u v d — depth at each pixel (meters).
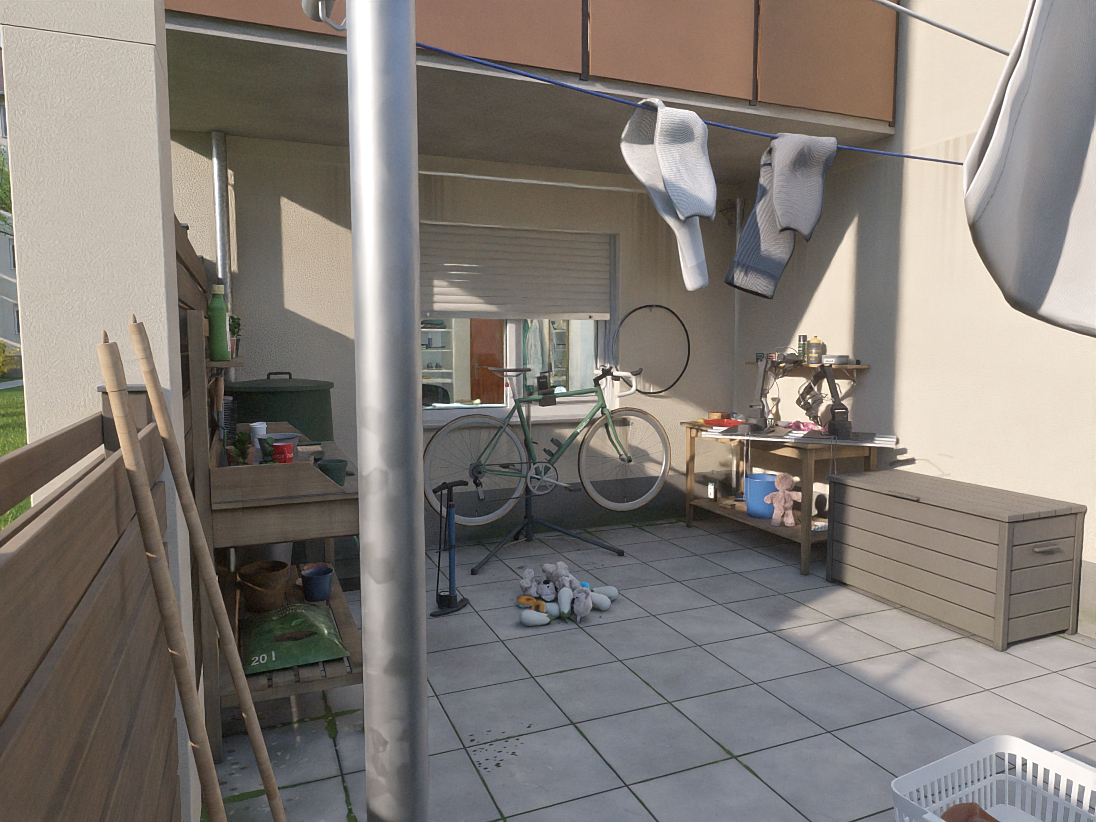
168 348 1.767
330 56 3.109
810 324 4.992
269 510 2.386
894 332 4.349
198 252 4.267
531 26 3.357
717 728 2.591
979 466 3.874
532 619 3.501
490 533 5.107
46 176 1.645
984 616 3.296
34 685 0.714
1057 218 0.282
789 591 4.019
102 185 1.687
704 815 2.114
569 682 2.945
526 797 2.199
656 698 2.811
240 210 4.335
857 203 4.574
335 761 2.391
